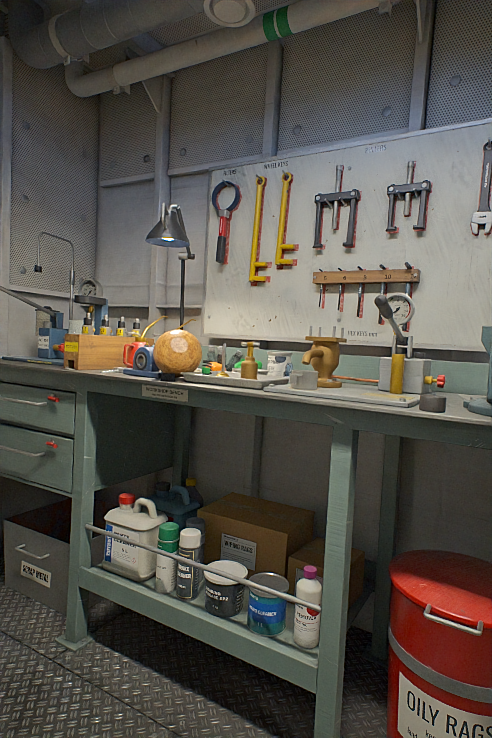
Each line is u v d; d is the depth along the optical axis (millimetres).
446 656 1021
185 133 2057
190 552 1398
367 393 1169
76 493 1533
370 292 1587
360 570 1474
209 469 2062
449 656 1017
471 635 997
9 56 1905
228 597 1329
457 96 1514
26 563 1806
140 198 2235
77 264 2296
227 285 1874
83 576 1522
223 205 1877
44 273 2145
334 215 1617
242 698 1364
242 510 1625
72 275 1907
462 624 999
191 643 1590
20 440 1678
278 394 1141
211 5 1393
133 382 1400
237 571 1385
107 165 2297
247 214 1822
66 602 1700
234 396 1222
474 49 1489
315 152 1675
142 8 1503
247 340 1953
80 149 2266
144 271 2231
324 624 1108
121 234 2301
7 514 2115
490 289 1408
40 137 2084
